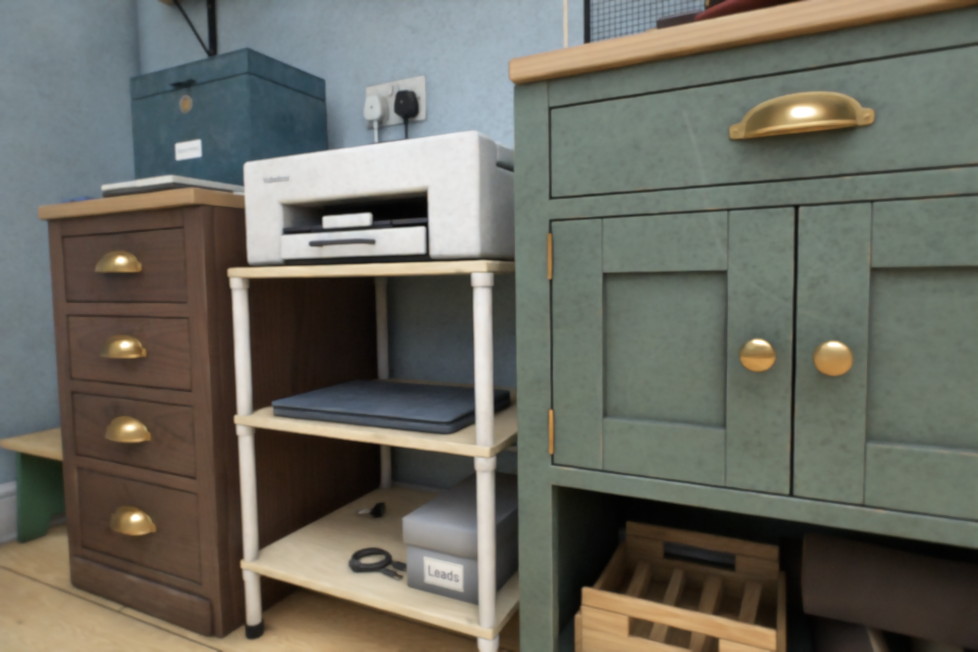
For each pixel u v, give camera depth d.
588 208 0.643
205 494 0.935
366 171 0.801
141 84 1.179
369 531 1.038
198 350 0.919
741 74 0.568
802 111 0.528
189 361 0.933
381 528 1.049
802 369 0.562
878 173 0.533
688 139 0.594
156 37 1.545
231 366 0.949
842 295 0.544
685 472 0.617
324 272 0.822
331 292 1.154
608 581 0.838
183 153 1.137
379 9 1.232
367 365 1.256
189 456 0.947
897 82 0.515
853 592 0.680
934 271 0.519
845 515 0.554
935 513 0.523
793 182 0.554
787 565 0.863
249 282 0.978
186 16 1.382
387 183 0.787
